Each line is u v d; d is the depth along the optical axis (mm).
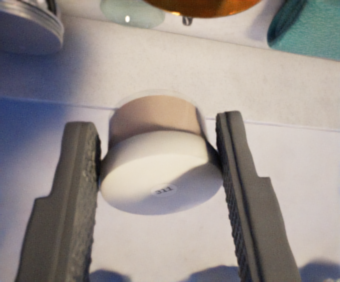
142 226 373
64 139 137
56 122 356
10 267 331
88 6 338
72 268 108
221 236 400
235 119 147
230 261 400
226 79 402
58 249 107
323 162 453
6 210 334
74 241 112
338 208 454
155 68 377
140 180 143
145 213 170
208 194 165
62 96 344
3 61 331
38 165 347
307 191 441
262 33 384
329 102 444
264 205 120
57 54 347
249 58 414
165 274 375
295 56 435
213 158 145
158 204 164
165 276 375
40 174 347
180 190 156
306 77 437
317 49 335
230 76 404
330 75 449
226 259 399
